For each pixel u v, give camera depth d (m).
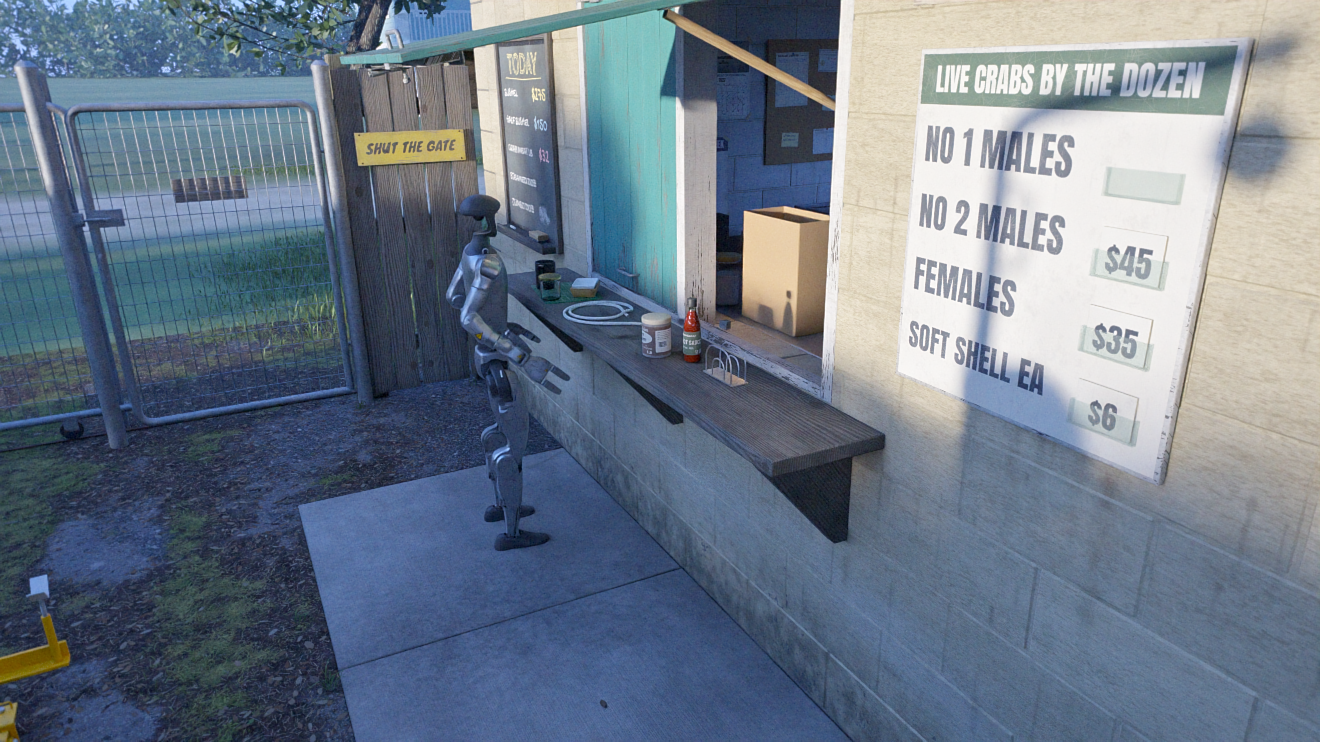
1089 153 1.426
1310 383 1.207
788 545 2.494
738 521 2.739
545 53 3.486
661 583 3.078
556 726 2.424
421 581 3.114
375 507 3.642
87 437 4.380
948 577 1.917
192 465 4.057
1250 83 1.213
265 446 4.247
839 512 2.186
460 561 3.235
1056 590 1.656
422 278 4.725
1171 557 1.435
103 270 3.990
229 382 5.133
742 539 2.735
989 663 1.850
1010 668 1.798
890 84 1.829
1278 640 1.306
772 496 2.529
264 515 3.593
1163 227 1.336
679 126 2.664
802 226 2.624
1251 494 1.305
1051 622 1.680
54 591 3.099
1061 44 1.442
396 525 3.496
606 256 3.363
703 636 2.792
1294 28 1.157
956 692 1.956
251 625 2.887
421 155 4.520
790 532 2.473
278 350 5.701
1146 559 1.478
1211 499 1.360
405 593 3.045
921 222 1.788
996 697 1.849
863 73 1.903
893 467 2.022
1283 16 1.166
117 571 3.213
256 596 3.044
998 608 1.798
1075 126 1.441
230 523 3.535
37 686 2.626
